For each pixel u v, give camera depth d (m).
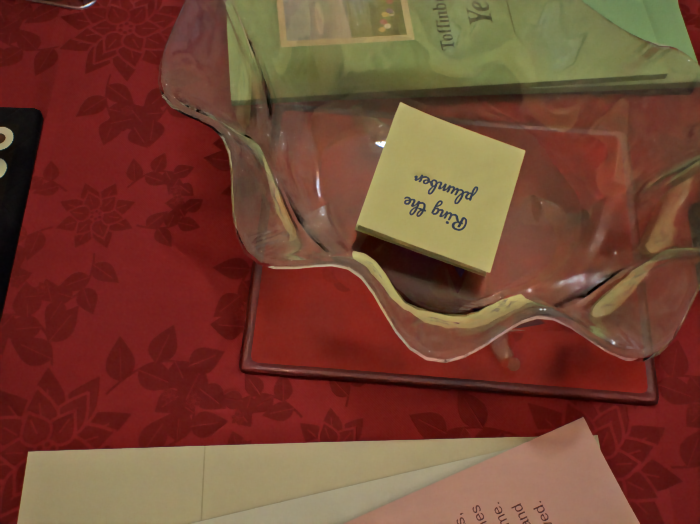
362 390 0.430
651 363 0.439
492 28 0.527
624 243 0.475
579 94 0.530
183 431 0.416
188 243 0.467
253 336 0.438
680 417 0.431
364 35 0.520
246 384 0.429
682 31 0.541
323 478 0.404
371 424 0.422
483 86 0.506
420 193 0.410
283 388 0.429
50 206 0.474
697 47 0.553
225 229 0.472
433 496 0.398
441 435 0.421
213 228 0.472
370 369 0.432
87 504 0.394
